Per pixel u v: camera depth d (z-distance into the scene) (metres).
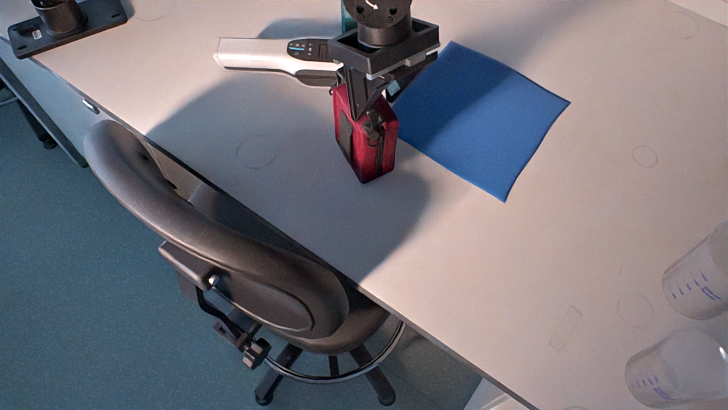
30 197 1.763
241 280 0.709
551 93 0.832
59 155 1.839
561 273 0.698
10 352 1.531
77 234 1.703
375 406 1.474
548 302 0.680
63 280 1.632
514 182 0.759
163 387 1.492
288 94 0.828
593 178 0.764
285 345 1.549
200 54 0.865
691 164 0.776
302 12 0.909
